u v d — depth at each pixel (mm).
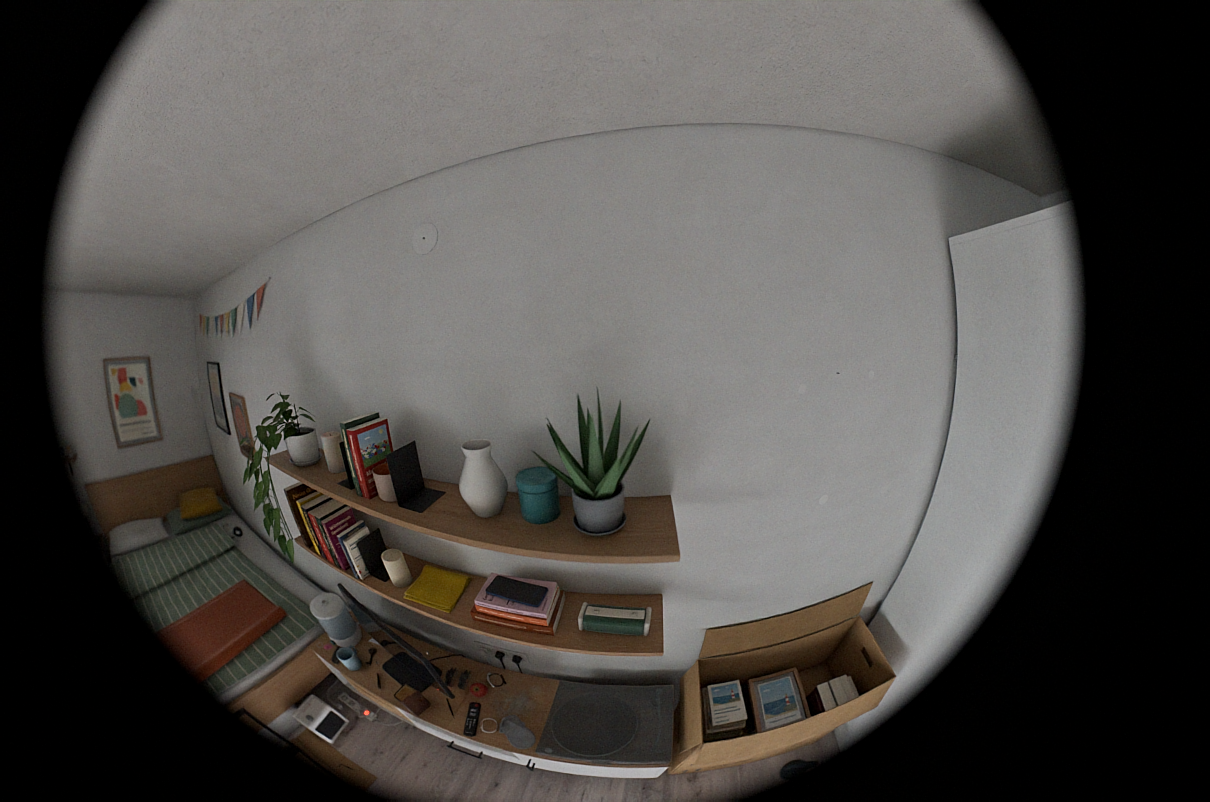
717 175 581
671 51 368
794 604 475
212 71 154
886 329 474
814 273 529
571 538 475
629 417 617
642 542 439
